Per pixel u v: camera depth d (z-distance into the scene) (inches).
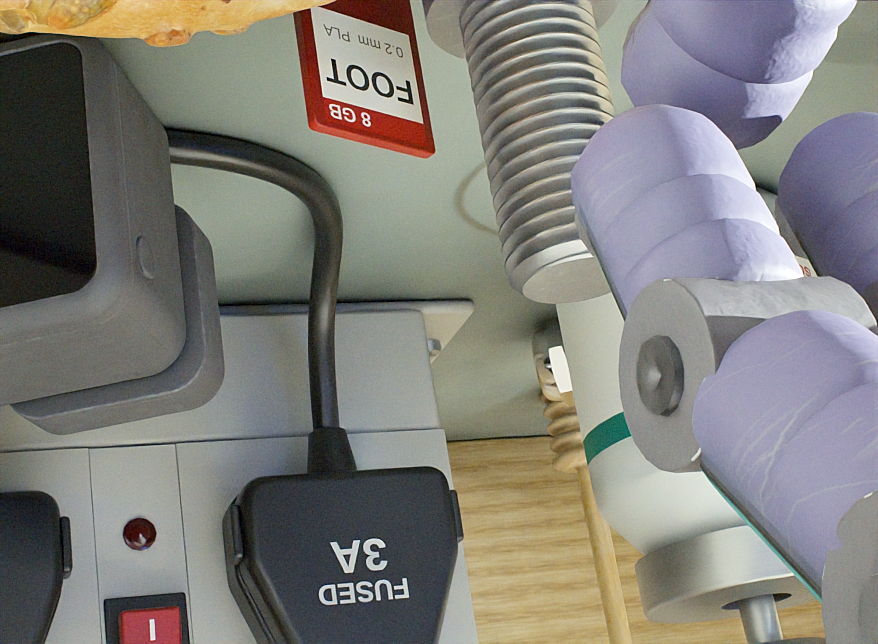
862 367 2.77
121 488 13.10
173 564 12.97
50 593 11.65
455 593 13.61
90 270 8.63
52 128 9.01
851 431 2.63
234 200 12.27
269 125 11.19
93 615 12.60
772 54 3.56
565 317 13.64
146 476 13.21
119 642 12.45
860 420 2.64
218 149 11.07
